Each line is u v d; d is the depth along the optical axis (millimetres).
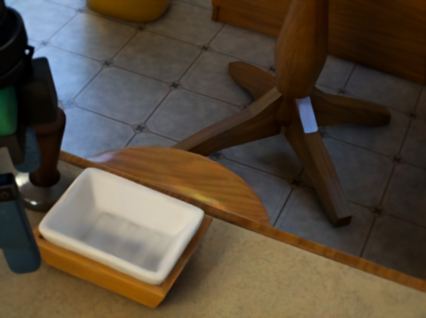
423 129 2353
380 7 2381
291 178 2137
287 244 714
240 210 1143
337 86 2471
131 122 2248
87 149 2147
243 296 666
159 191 749
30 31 2545
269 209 2043
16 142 391
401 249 1978
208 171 1197
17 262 429
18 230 412
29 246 424
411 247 1986
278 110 2124
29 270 435
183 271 680
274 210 2042
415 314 666
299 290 676
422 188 2156
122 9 2605
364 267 701
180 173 1190
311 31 1944
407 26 2383
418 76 2512
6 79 388
